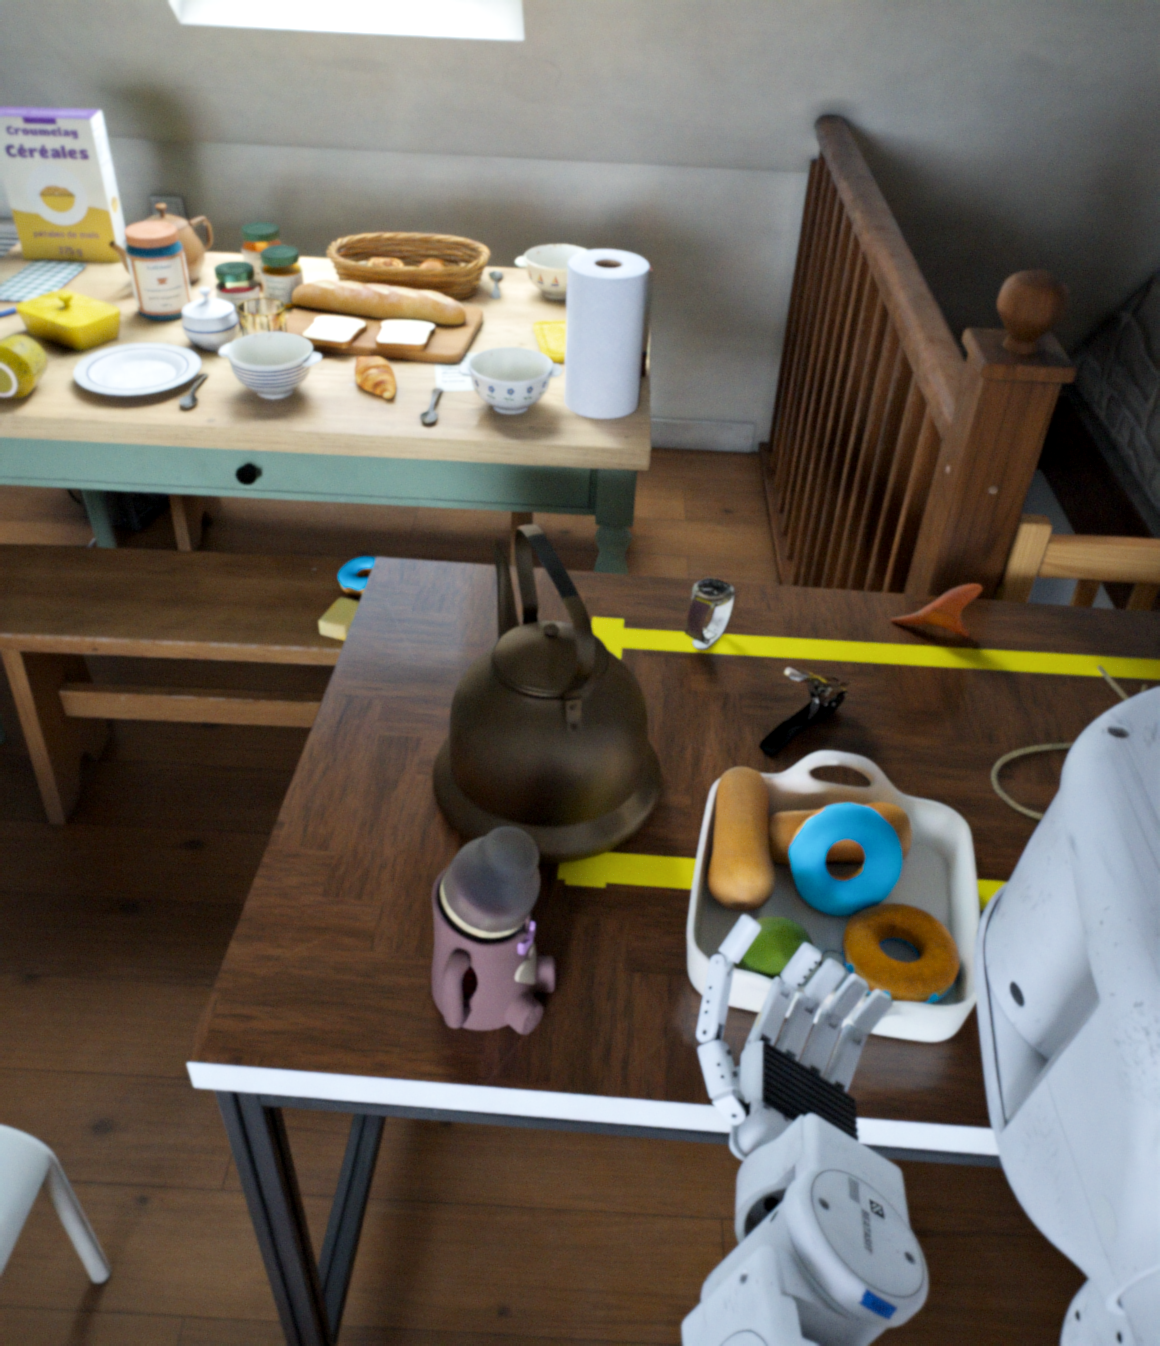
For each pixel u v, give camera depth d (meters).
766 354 3.247
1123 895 0.362
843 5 2.356
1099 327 3.703
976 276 3.422
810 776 1.104
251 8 2.520
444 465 1.921
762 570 2.948
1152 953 0.347
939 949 0.966
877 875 1.012
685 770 1.185
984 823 1.143
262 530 3.005
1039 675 1.328
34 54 2.648
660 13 2.407
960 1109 0.903
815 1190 0.611
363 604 1.385
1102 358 3.670
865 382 2.152
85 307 2.070
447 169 2.975
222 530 2.998
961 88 2.590
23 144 2.228
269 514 3.065
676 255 3.087
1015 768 1.206
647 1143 1.745
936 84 2.581
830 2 2.349
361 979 0.975
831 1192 0.617
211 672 2.556
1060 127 2.708
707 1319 0.593
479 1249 1.615
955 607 1.349
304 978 0.974
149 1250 1.597
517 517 2.778
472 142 2.894
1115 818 0.380
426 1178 1.690
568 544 3.008
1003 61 2.495
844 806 1.021
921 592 1.581
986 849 1.116
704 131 2.797
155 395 1.925
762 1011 0.805
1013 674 1.328
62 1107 1.754
